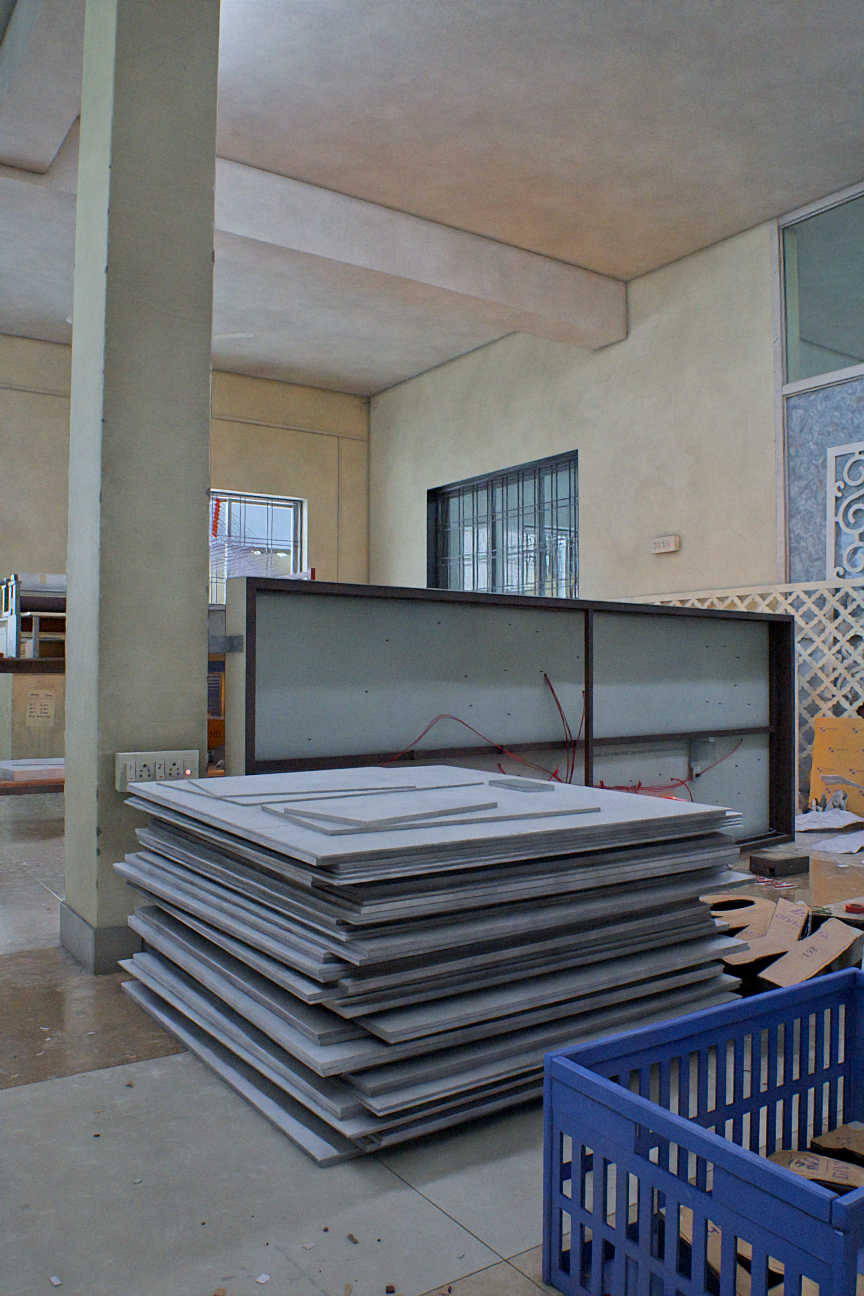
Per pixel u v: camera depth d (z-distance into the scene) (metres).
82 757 2.250
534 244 5.374
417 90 3.903
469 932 1.367
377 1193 1.235
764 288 5.062
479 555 9.104
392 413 8.146
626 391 5.897
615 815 1.618
